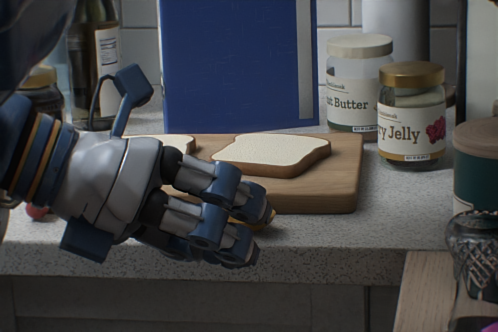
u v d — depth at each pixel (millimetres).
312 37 1670
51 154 911
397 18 1732
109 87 1699
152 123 1742
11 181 916
